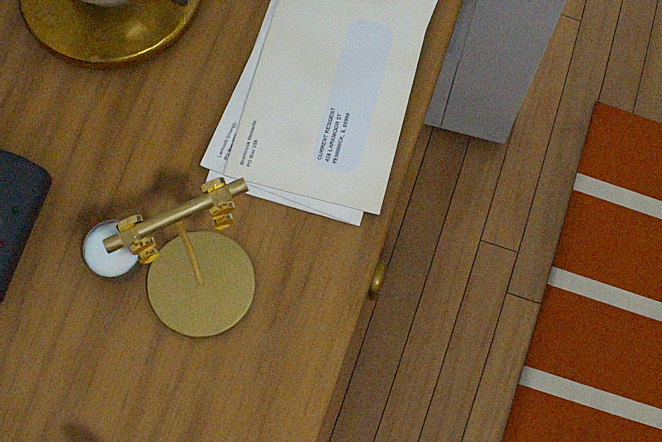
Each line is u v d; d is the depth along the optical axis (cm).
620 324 149.8
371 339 149.4
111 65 72.6
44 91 73.1
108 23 72.7
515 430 145.2
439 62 74.1
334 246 69.9
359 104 72.3
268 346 67.9
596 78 161.9
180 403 66.7
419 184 156.4
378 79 72.9
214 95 73.1
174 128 72.3
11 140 72.0
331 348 67.9
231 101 72.5
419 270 152.4
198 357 67.6
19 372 67.2
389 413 146.3
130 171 71.4
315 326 68.3
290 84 72.7
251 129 71.6
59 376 67.2
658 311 150.4
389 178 71.4
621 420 145.6
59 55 72.8
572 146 158.4
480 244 153.7
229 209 59.9
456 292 151.5
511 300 151.2
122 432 66.1
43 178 68.8
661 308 150.6
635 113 160.3
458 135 158.7
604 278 151.9
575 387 147.1
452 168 157.2
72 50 72.4
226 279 68.7
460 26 128.7
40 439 65.9
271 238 70.1
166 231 70.1
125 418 66.4
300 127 71.8
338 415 146.2
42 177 68.8
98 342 67.9
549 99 160.7
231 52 74.1
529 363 148.1
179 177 71.3
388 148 71.3
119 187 71.0
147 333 68.1
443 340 149.4
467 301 151.1
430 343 149.3
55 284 69.0
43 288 68.9
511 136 158.8
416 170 157.0
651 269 152.3
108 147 71.9
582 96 161.0
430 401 146.9
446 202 155.6
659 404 146.3
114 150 71.8
